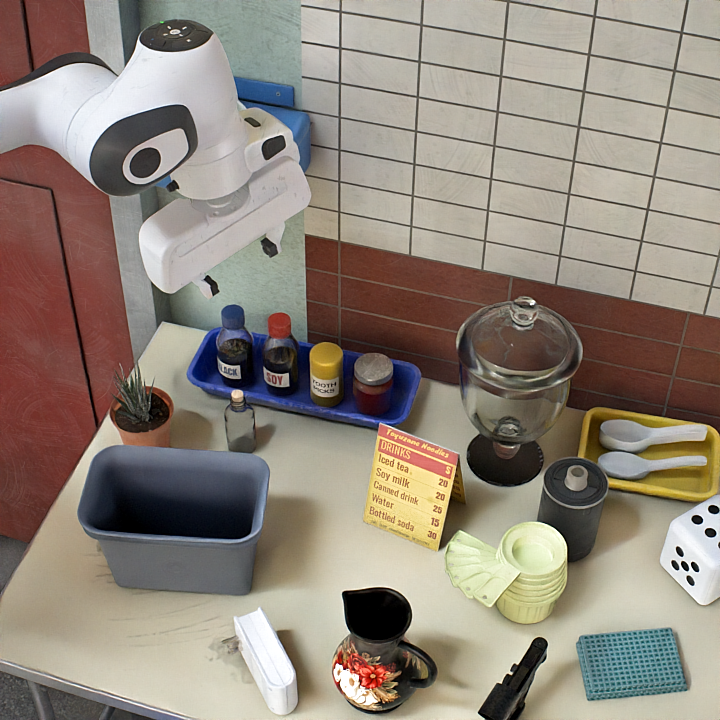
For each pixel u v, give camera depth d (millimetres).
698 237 1502
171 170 1117
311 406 1588
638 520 1530
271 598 1395
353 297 1695
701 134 1410
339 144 1536
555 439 1630
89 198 1645
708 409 1678
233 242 1276
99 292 1759
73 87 1110
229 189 1199
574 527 1413
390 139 1514
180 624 1354
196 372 1632
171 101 1100
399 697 1253
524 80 1419
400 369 1666
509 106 1446
